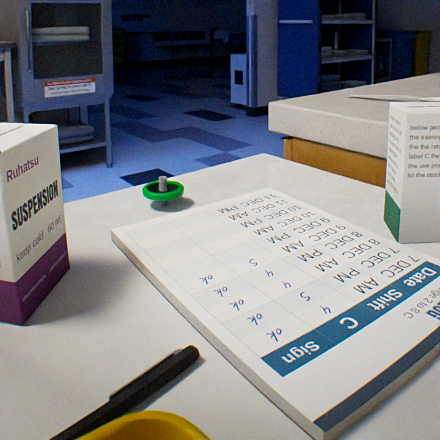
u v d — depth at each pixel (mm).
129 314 226
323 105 539
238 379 180
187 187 420
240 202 362
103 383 174
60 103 2819
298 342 192
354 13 4917
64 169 3014
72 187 2677
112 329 212
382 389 161
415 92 631
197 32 11580
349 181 432
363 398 155
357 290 233
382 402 162
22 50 2573
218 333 200
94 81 2899
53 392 165
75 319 218
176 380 178
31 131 241
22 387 166
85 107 3538
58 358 187
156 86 7114
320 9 4393
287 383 166
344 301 224
